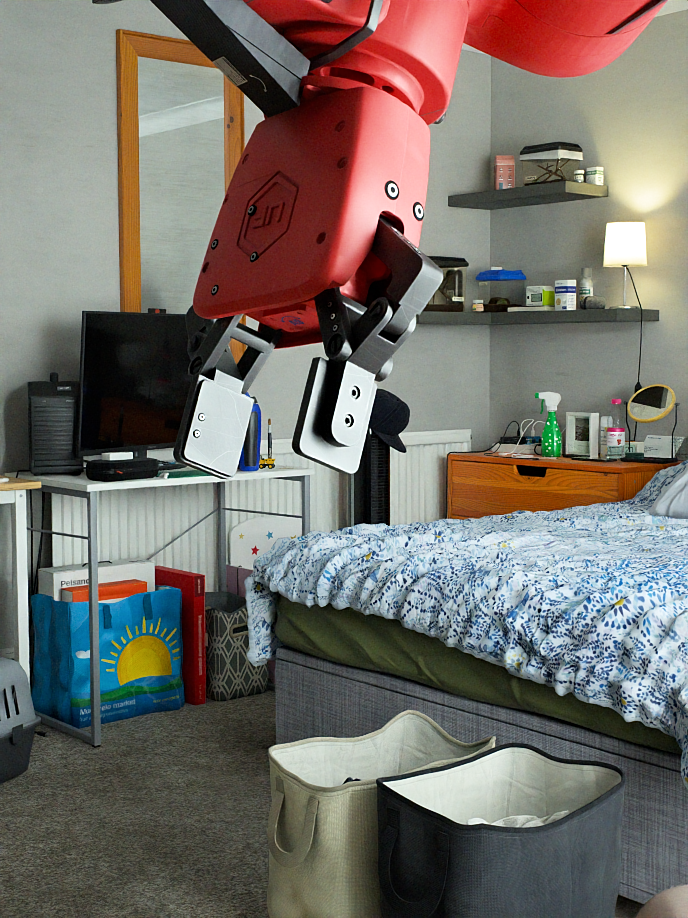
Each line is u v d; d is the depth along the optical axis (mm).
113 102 4371
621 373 5005
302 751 2575
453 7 614
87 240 4339
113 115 4374
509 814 2490
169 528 4476
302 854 2354
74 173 4298
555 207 5208
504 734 2817
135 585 4103
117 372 4059
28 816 3212
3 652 4224
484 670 2836
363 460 4709
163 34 4473
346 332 552
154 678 4107
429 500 5211
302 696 3340
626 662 2499
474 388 5471
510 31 659
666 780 2505
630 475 4517
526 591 2733
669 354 4837
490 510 4970
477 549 3125
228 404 625
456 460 5101
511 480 4882
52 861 2928
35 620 4080
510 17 651
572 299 4943
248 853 2970
